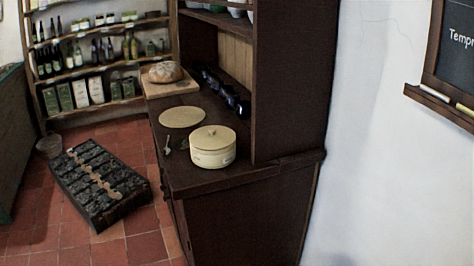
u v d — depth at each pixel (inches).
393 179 25.32
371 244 29.53
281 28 25.54
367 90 26.67
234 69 56.66
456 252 18.19
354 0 24.95
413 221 23.20
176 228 56.67
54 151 90.34
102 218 63.00
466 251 17.12
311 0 25.29
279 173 32.82
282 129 31.23
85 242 60.19
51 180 80.02
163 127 39.39
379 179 27.24
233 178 30.27
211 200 31.78
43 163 88.10
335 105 32.06
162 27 111.77
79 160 81.73
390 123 24.61
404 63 21.49
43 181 79.10
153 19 97.60
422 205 22.01
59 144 92.44
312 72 29.36
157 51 113.01
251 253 39.85
